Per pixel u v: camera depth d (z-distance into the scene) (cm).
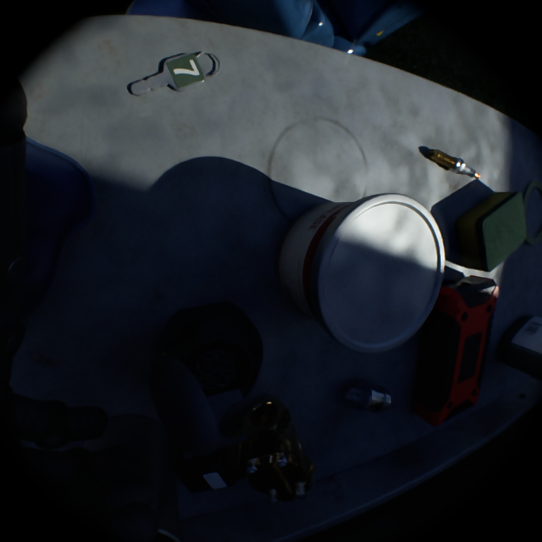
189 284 20.5
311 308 18.4
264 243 21.9
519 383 43.5
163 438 20.4
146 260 19.1
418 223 17.7
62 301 17.7
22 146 8.1
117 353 19.6
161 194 18.7
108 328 19.1
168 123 18.0
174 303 20.3
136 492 11.5
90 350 18.9
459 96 26.3
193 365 17.6
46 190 14.3
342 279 16.4
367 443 30.7
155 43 16.6
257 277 22.2
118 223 18.1
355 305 17.1
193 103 18.2
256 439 20.2
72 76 15.3
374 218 16.4
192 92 18.1
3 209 8.4
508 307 36.4
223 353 18.0
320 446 28.2
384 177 24.6
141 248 18.9
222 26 17.7
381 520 28.3
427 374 29.3
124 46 16.0
